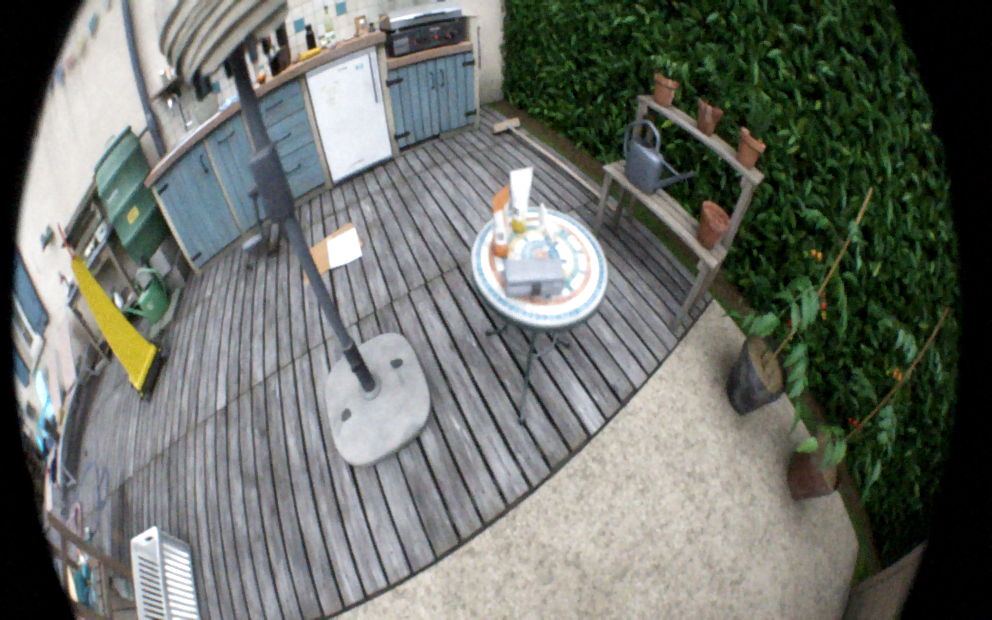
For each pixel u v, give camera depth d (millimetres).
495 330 1274
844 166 543
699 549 770
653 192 1241
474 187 2002
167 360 1222
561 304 757
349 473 988
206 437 987
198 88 287
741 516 793
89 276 489
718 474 914
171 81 934
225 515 808
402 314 1403
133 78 653
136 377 921
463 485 982
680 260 1620
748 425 1004
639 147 1179
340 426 1030
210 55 231
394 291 1485
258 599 657
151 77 821
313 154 1870
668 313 1377
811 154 727
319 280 712
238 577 680
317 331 1354
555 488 971
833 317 802
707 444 993
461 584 800
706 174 1442
